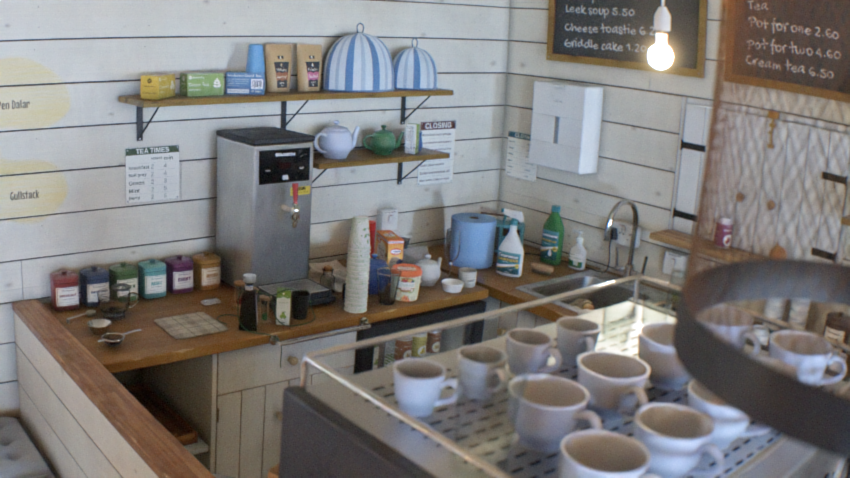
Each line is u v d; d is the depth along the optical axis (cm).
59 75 282.9
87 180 295.7
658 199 303.6
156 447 193.2
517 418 80.3
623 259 322.2
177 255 309.4
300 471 103.0
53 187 290.8
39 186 288.6
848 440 31.9
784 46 241.8
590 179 334.5
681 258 291.9
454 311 303.4
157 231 311.9
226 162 305.9
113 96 292.9
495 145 377.6
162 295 304.3
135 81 295.2
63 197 293.2
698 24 275.1
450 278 323.4
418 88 325.0
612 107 319.7
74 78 285.4
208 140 312.7
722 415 80.3
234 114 314.9
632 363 95.2
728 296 55.7
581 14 326.4
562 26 336.7
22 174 285.7
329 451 96.7
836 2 217.2
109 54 288.9
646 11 296.3
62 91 284.6
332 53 313.0
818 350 94.5
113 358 249.8
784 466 76.6
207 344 260.5
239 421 274.6
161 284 303.0
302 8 317.6
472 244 333.2
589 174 334.7
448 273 333.8
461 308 304.8
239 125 316.9
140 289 305.3
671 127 294.3
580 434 77.7
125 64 292.2
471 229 332.0
